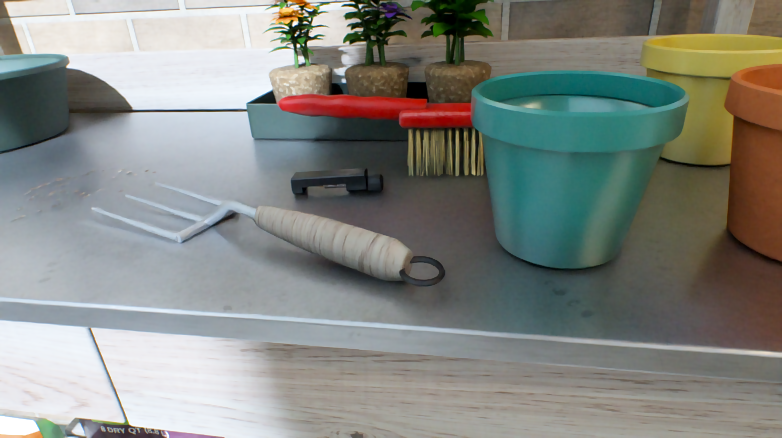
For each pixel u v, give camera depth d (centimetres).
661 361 24.2
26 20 80.8
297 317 27.2
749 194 29.9
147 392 35.0
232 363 32.1
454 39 56.0
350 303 28.1
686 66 40.4
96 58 74.5
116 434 90.4
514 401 29.5
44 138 63.0
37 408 38.3
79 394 36.6
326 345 27.5
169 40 78.2
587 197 26.7
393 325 26.2
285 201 41.8
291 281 30.5
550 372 28.1
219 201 40.6
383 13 54.8
